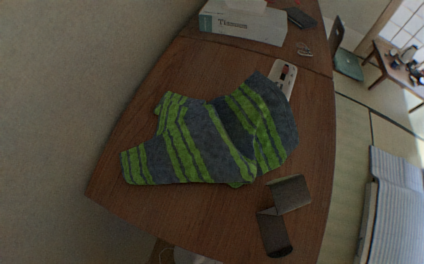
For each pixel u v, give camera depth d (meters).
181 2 0.356
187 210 0.234
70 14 0.134
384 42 1.173
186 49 0.362
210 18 0.349
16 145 0.120
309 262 0.197
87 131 0.237
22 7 0.078
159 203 0.238
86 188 0.243
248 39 0.378
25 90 0.118
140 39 0.284
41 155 0.159
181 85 0.320
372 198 0.830
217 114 0.257
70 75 0.173
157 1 0.275
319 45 0.382
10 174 0.115
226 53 0.355
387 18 0.934
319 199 0.235
